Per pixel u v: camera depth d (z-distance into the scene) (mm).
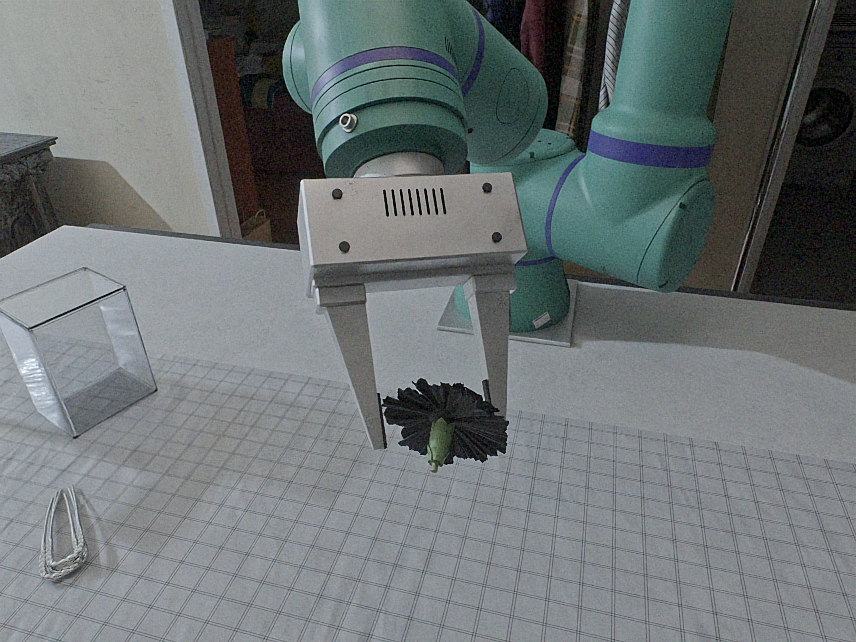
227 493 729
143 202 2544
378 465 764
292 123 4119
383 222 357
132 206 2572
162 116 2307
